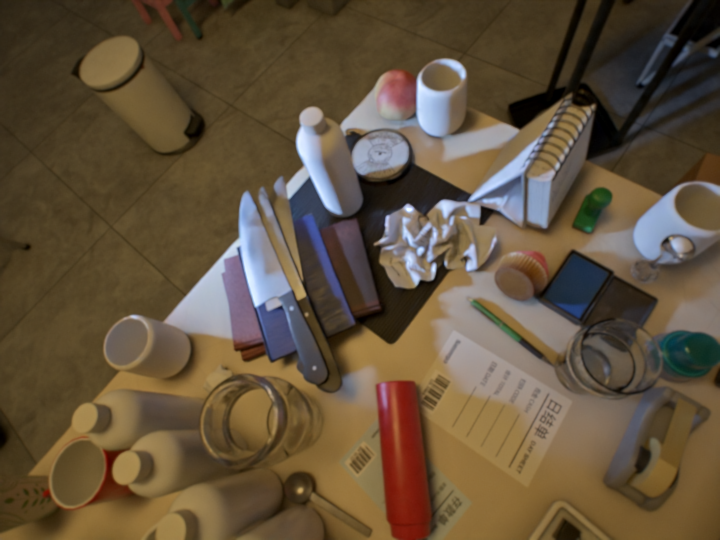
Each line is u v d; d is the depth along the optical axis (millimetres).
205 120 1903
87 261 1715
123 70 1472
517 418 497
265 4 2150
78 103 2119
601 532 422
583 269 537
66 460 496
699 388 475
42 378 1543
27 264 1769
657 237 492
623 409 481
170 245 1669
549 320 534
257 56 2006
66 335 1596
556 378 507
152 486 375
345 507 495
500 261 540
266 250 576
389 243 595
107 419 395
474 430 500
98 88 1489
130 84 1510
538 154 497
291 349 539
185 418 495
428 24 1883
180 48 2138
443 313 563
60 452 485
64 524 545
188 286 1581
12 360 1598
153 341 517
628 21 1688
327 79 1863
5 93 2273
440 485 484
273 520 415
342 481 506
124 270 1664
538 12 1793
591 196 526
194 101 1965
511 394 508
